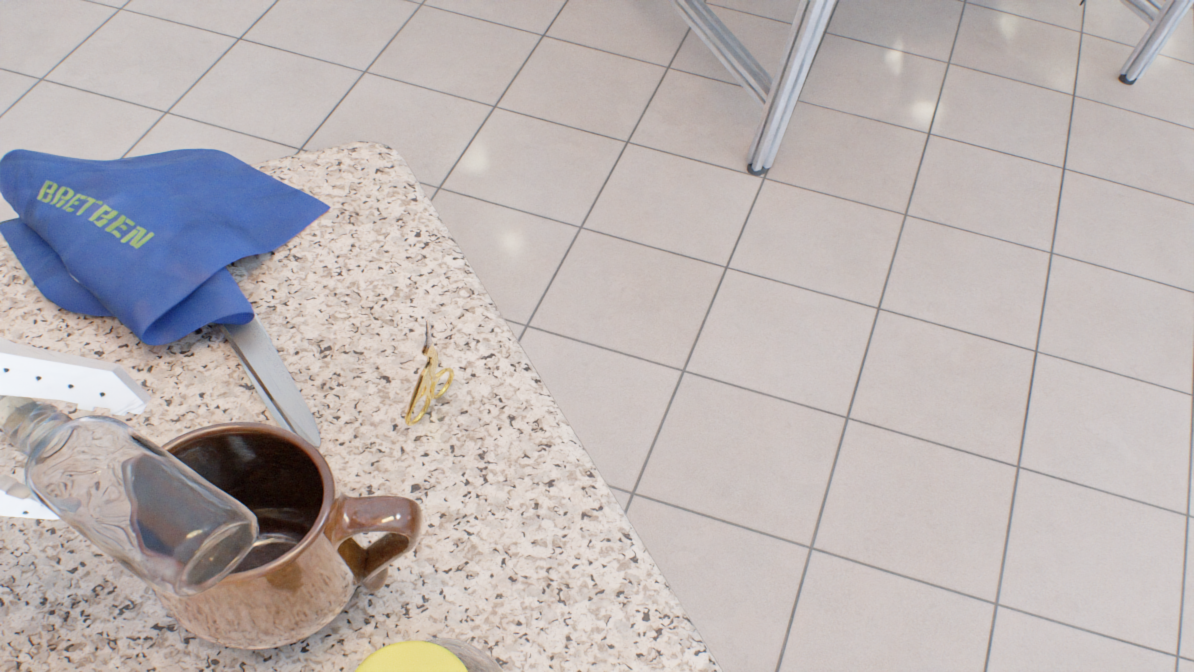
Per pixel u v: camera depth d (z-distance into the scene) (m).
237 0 2.492
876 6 2.683
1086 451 1.909
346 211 0.684
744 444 1.859
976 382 1.983
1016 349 2.039
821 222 2.205
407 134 2.264
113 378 0.359
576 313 2.007
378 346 0.622
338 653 0.511
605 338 1.976
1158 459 1.910
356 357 0.616
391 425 0.590
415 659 0.360
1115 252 2.221
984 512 1.815
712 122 2.367
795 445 1.866
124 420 0.578
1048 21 2.711
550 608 0.533
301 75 2.350
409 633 0.519
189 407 0.587
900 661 1.642
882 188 2.281
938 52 2.588
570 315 2.003
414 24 2.490
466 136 2.276
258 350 0.607
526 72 2.419
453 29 2.490
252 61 2.365
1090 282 2.163
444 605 0.529
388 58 2.409
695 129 2.349
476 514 0.561
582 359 1.942
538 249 2.097
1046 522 1.813
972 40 2.631
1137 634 1.698
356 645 0.514
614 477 1.797
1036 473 1.872
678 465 1.822
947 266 2.158
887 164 2.329
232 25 2.435
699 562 1.715
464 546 0.549
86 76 2.294
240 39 2.408
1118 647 1.682
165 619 0.514
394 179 0.705
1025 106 2.490
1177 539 1.812
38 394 0.352
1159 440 1.936
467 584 0.537
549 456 0.586
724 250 2.136
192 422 0.581
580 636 0.525
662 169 2.264
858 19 2.643
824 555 1.741
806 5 1.892
